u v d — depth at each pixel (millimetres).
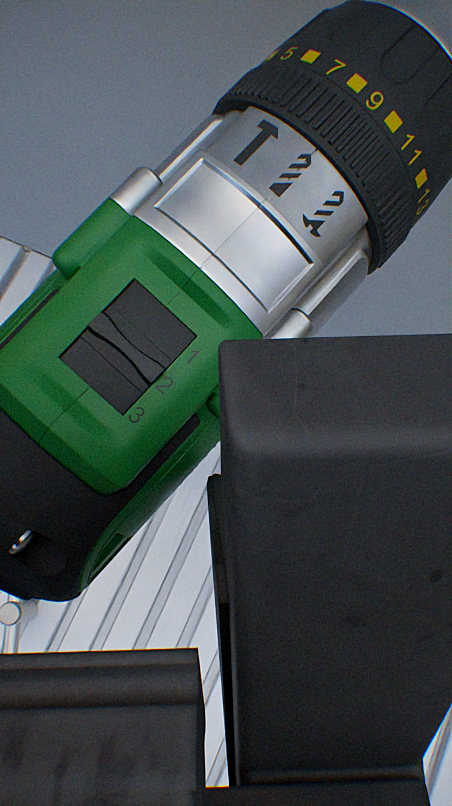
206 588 536
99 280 121
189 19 267
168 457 131
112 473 120
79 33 302
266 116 130
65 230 525
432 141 138
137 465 122
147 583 524
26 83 358
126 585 534
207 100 308
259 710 56
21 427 119
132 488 128
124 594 532
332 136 128
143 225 123
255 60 272
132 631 513
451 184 291
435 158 140
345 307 444
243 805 64
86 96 346
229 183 124
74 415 117
